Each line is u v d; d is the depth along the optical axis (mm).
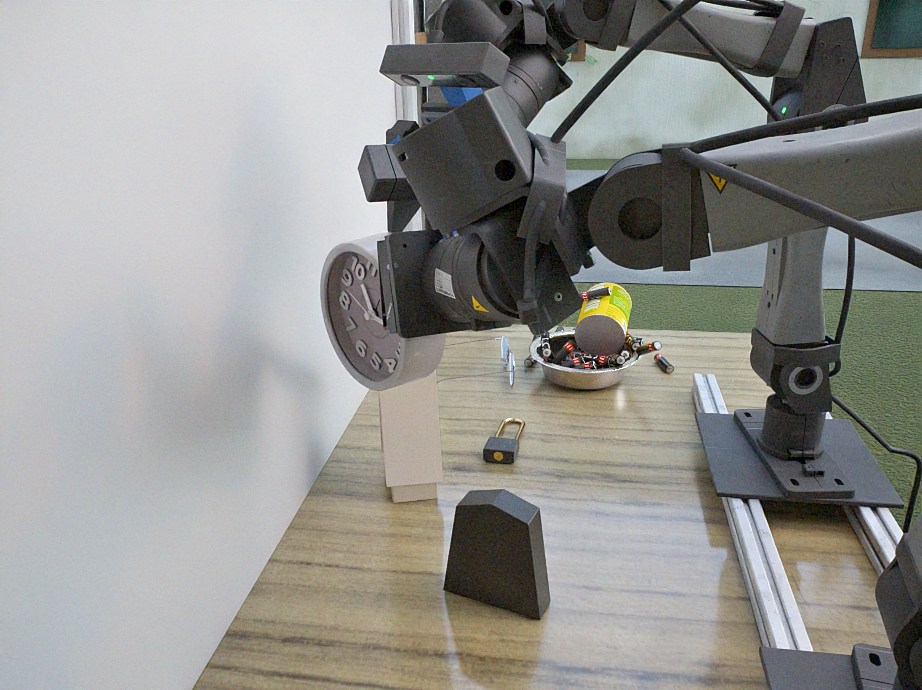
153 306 568
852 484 833
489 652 683
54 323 460
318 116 905
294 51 822
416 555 810
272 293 789
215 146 654
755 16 705
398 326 536
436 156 438
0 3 408
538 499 901
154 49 555
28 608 448
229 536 711
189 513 634
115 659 537
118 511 534
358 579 777
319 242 926
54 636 472
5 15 412
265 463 789
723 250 419
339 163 991
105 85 500
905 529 931
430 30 713
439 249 524
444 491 920
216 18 646
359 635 706
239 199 704
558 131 472
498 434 1024
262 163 751
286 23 797
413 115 1276
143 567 568
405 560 803
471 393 1162
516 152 435
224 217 676
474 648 688
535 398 1142
